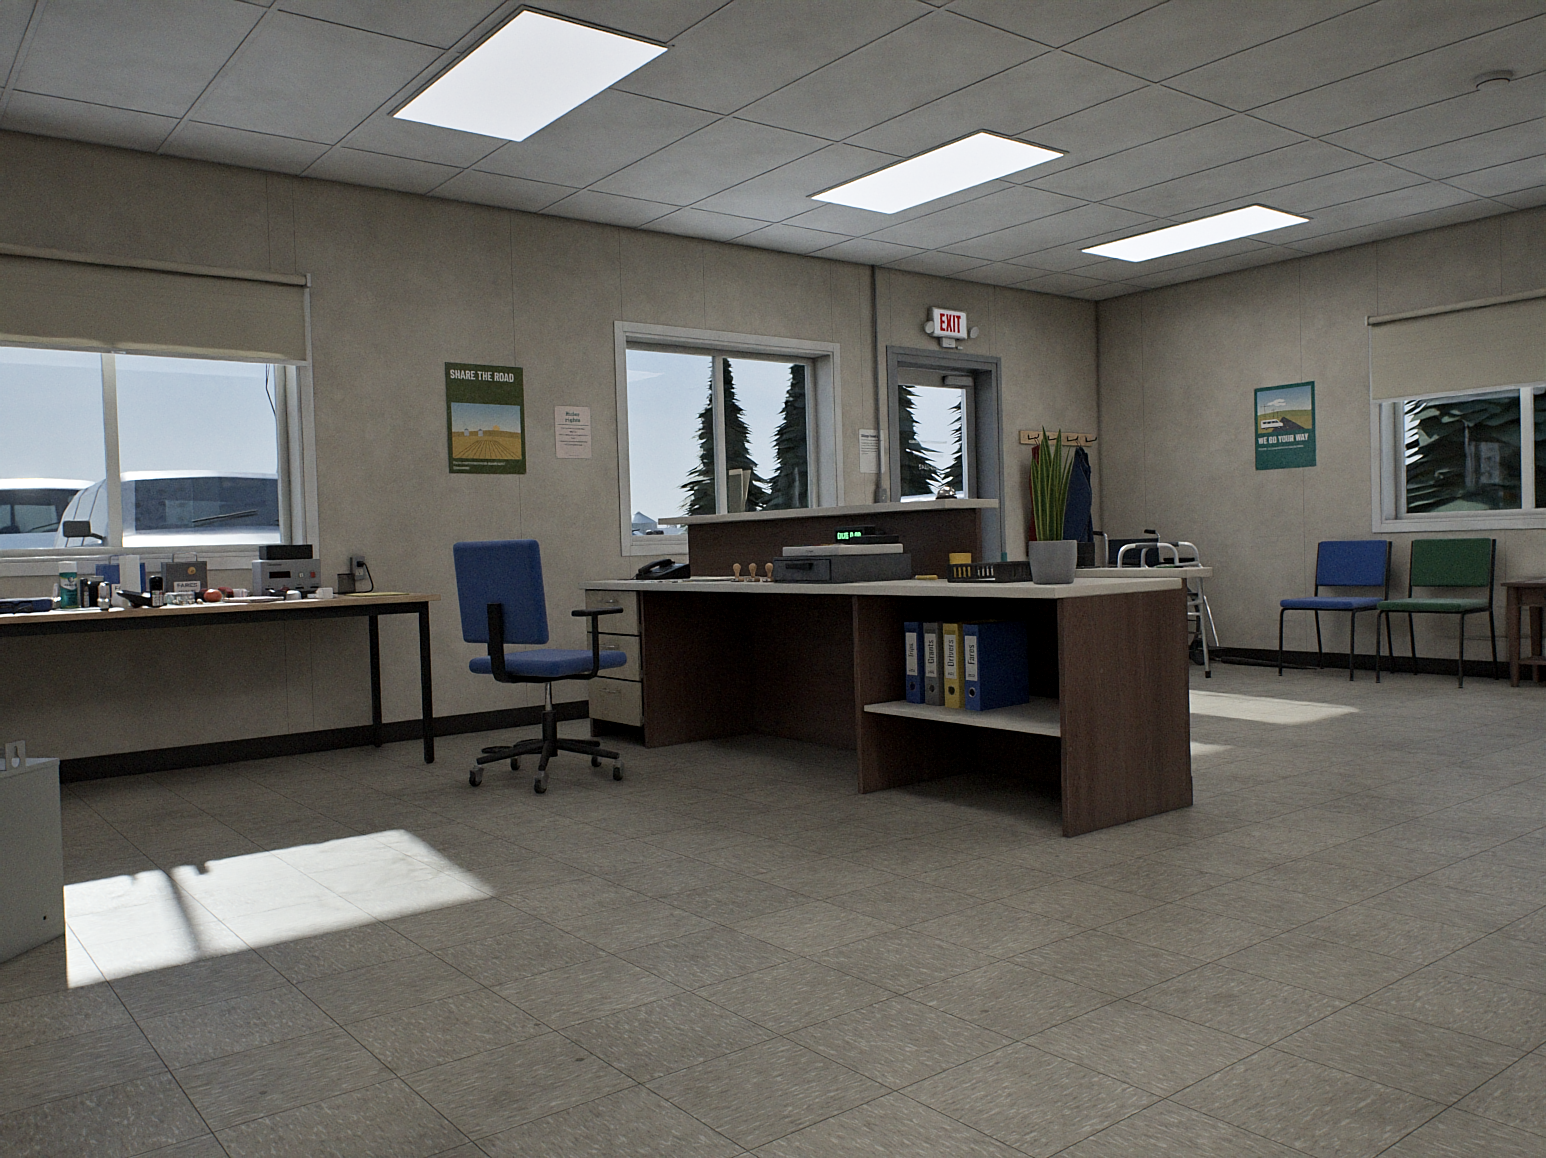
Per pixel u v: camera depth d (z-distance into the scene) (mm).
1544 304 6882
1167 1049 2150
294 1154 1865
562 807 4340
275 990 2579
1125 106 5112
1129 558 8609
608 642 5762
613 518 6740
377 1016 2416
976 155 5669
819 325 7644
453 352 6170
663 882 3324
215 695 5485
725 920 2969
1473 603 6903
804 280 7569
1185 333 8732
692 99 4884
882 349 7972
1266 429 8270
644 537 7048
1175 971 2532
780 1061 2148
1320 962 2559
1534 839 3501
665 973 2611
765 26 4218
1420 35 4465
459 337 6189
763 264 7373
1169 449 8873
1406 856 3361
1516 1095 1938
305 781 5000
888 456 8007
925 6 4090
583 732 6122
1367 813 3881
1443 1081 1994
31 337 5009
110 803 4661
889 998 2429
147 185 5312
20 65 4348
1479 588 7248
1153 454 8981
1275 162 5952
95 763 5192
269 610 4932
